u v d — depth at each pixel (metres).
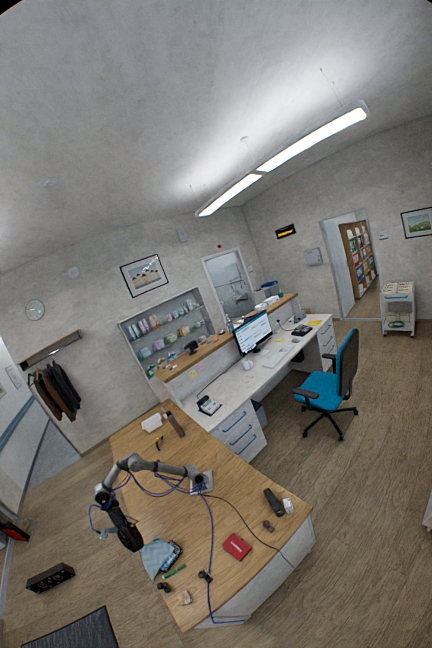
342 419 1.776
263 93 0.972
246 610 0.507
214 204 2.381
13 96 0.306
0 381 2.847
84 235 2.390
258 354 2.224
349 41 0.420
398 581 0.433
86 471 2.199
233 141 1.621
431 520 0.550
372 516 0.872
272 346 2.275
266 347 2.309
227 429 1.502
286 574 0.683
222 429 1.473
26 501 1.695
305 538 0.714
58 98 0.477
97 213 2.012
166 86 0.725
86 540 1.201
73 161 1.015
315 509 1.113
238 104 1.067
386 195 2.107
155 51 0.455
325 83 0.859
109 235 2.721
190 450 1.248
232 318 7.094
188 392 1.952
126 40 0.339
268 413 2.314
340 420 1.777
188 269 3.596
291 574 0.748
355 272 4.107
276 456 1.715
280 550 0.569
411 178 1.709
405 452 1.139
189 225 3.544
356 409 1.799
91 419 2.668
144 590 0.779
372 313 3.496
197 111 1.049
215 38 0.451
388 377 1.947
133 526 0.625
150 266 3.153
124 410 2.996
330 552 0.789
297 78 0.818
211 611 0.358
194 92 0.844
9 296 1.909
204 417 1.543
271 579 0.582
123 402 2.988
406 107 1.010
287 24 0.368
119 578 0.863
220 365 2.172
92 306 2.666
